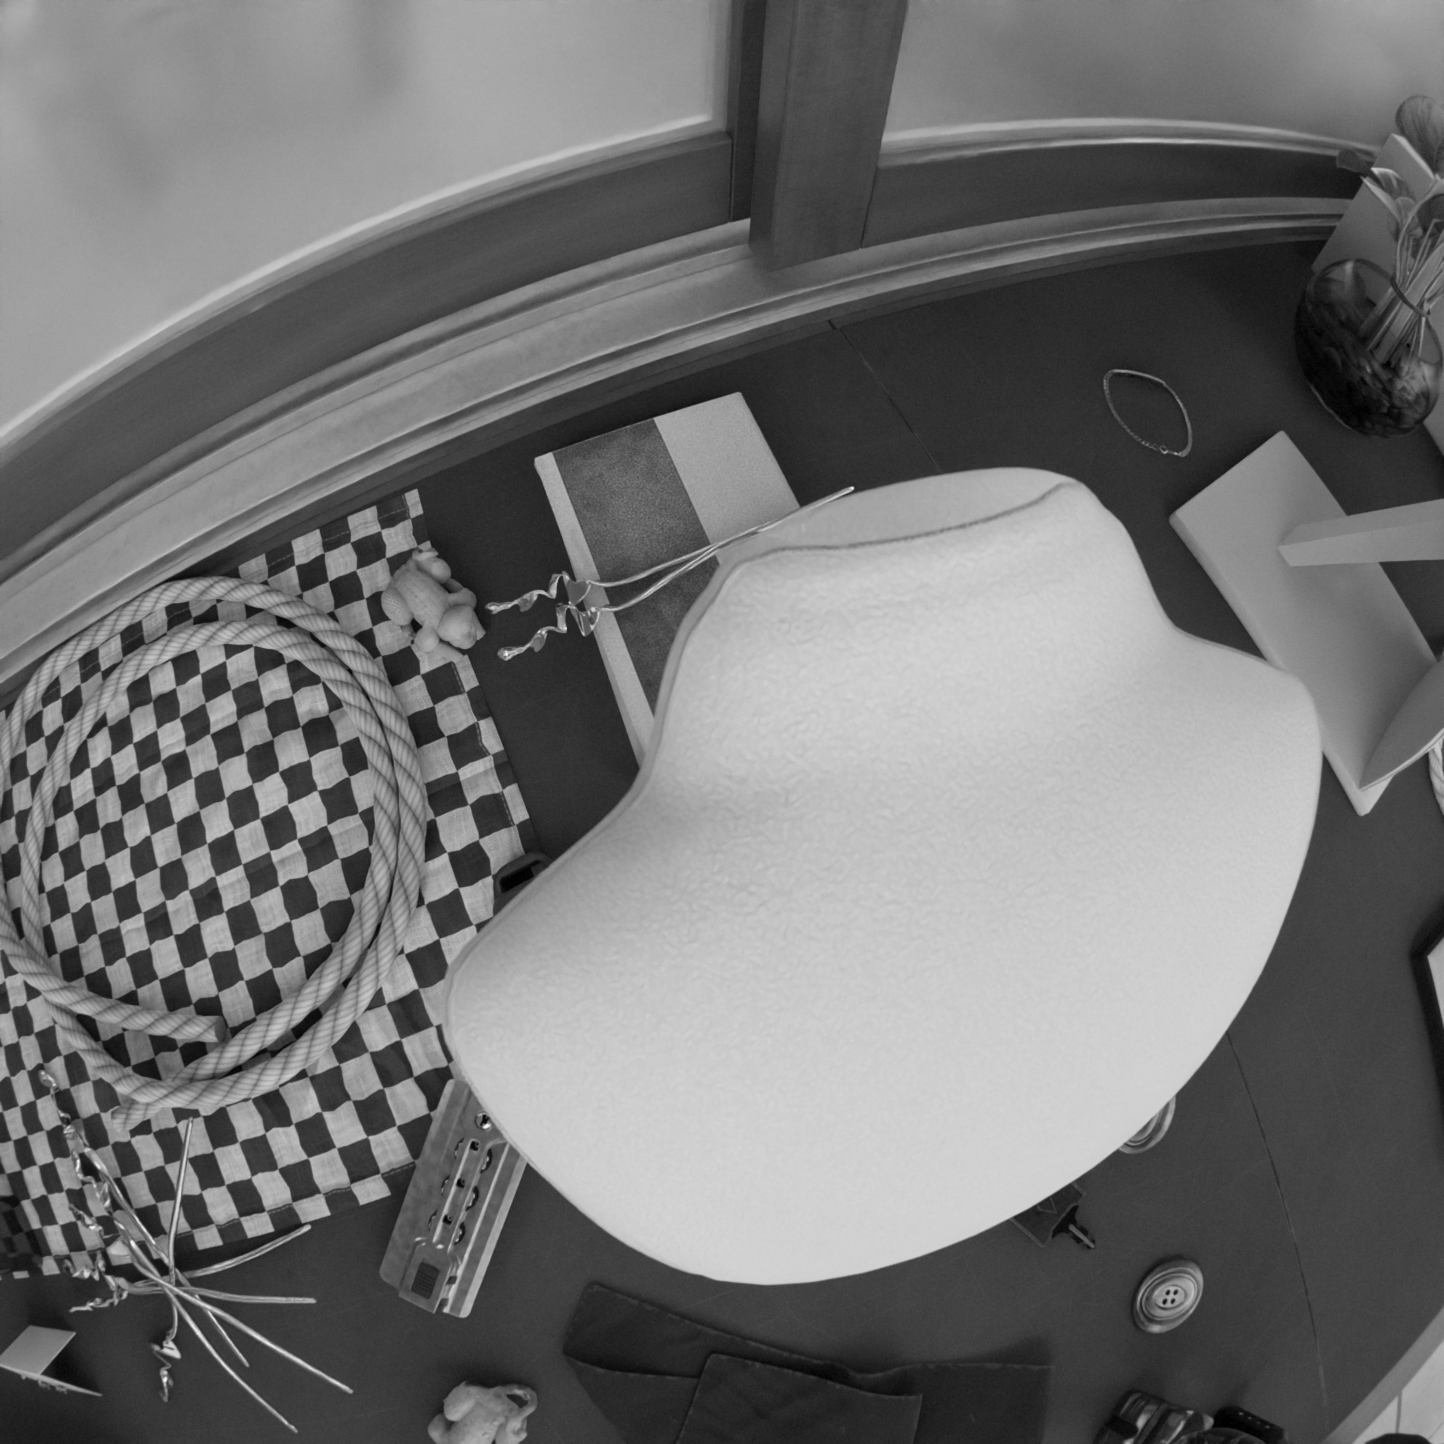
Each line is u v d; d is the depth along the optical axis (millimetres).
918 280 453
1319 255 489
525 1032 129
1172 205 502
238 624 374
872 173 385
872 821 125
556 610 370
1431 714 299
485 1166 297
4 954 328
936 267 451
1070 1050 136
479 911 346
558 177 376
